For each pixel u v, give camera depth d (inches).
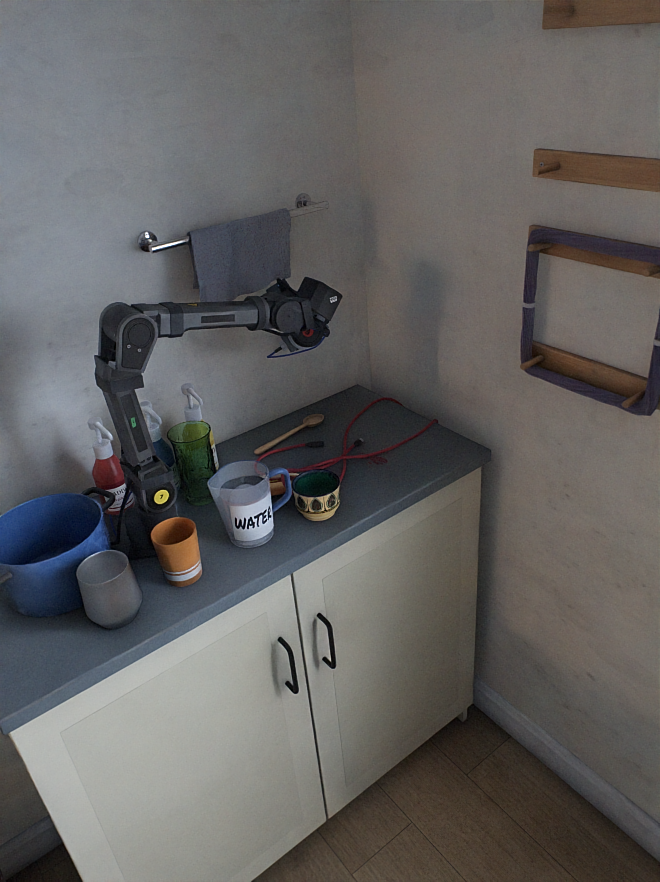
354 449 58.19
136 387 42.06
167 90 48.07
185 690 46.22
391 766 67.57
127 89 46.47
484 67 46.52
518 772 69.92
